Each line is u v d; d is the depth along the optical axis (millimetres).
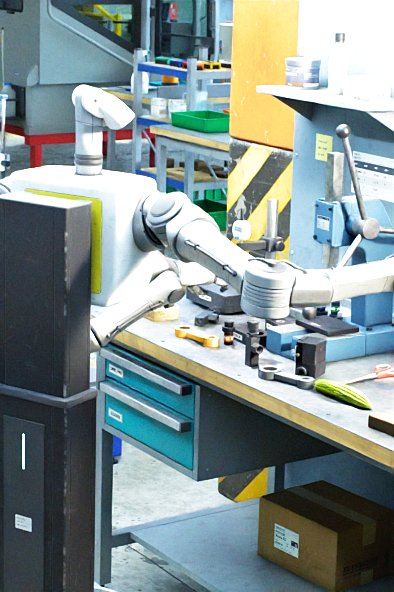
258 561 4307
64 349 3308
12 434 3410
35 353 3353
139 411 4160
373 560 4180
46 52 11099
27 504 3424
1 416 3421
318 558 4142
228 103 9645
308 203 4577
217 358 3861
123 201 3311
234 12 4914
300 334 3922
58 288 3284
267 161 4849
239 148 4971
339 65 4233
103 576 4473
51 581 3431
